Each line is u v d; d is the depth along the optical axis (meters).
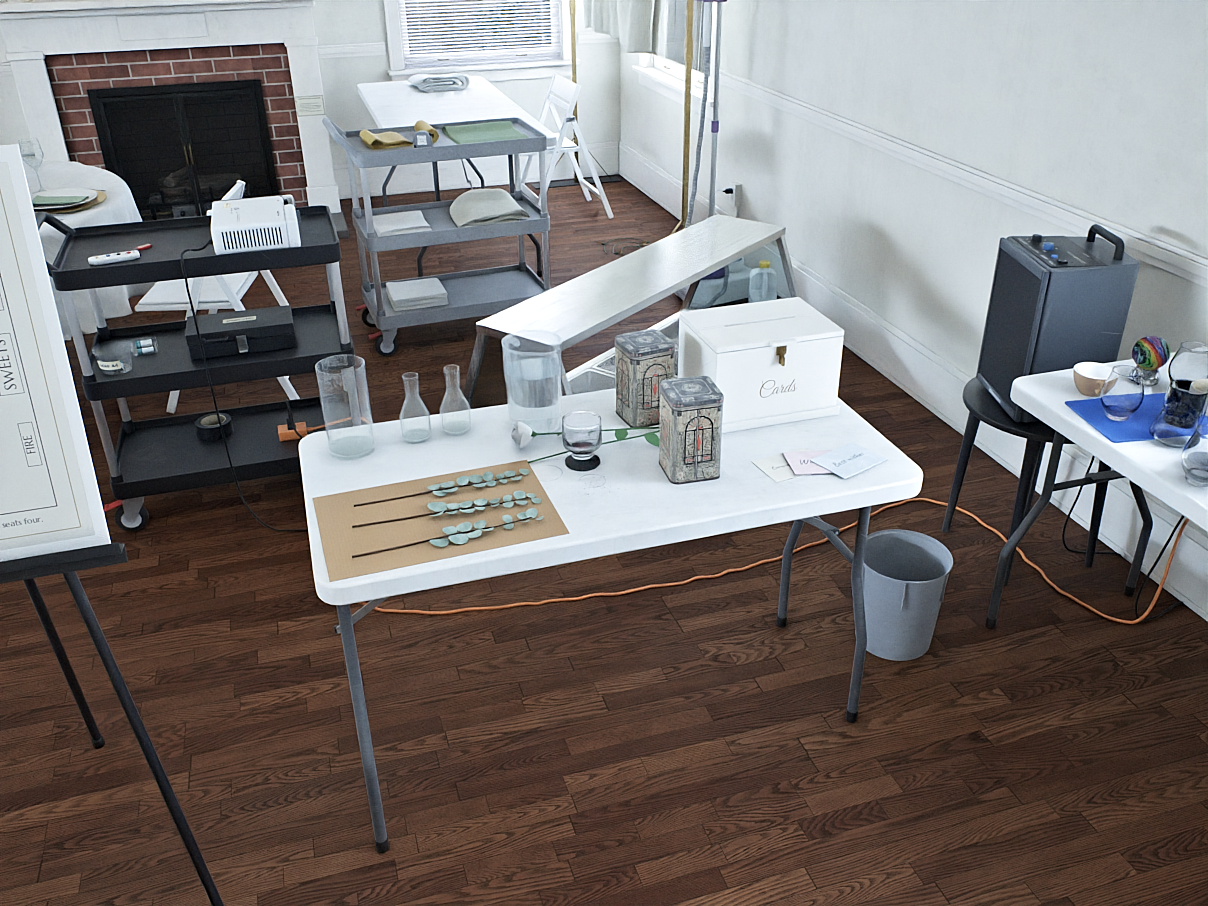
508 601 2.987
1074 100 3.067
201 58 5.741
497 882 2.154
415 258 5.683
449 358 4.499
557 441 2.268
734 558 3.163
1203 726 2.523
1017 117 3.313
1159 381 2.500
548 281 4.608
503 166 6.970
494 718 2.573
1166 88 2.748
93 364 3.219
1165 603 2.946
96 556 1.748
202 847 2.240
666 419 2.077
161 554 3.214
